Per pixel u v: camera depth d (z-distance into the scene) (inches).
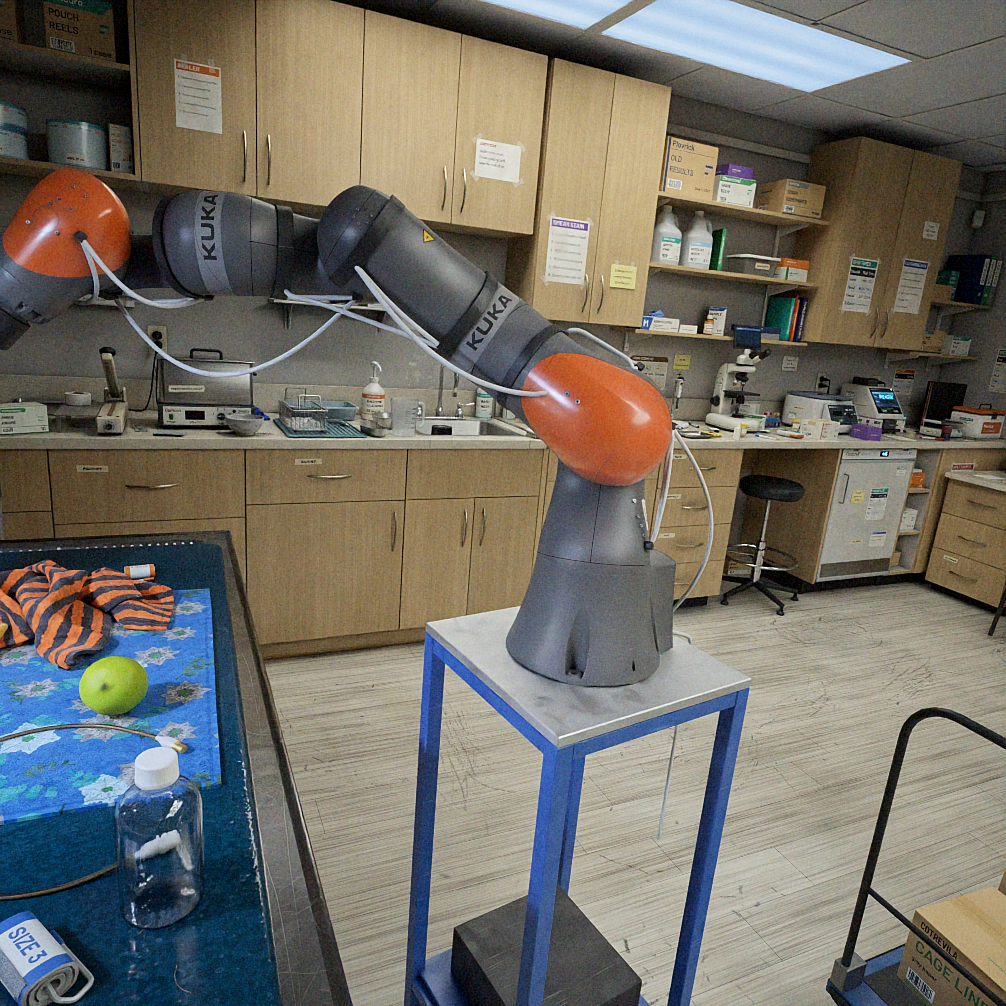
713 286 157.12
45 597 37.54
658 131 127.92
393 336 131.48
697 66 125.87
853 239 152.91
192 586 47.11
